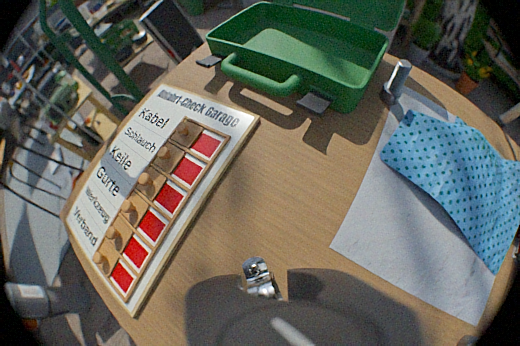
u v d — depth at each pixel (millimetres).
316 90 217
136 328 156
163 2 861
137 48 1405
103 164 245
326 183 198
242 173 216
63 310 606
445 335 102
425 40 954
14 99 1013
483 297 101
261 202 200
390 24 221
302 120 234
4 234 1182
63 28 2092
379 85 243
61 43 318
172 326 156
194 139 231
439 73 1158
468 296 112
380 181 188
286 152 219
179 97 272
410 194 177
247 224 193
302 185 201
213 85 283
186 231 196
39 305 457
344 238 172
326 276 78
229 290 70
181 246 192
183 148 227
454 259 136
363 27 234
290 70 222
